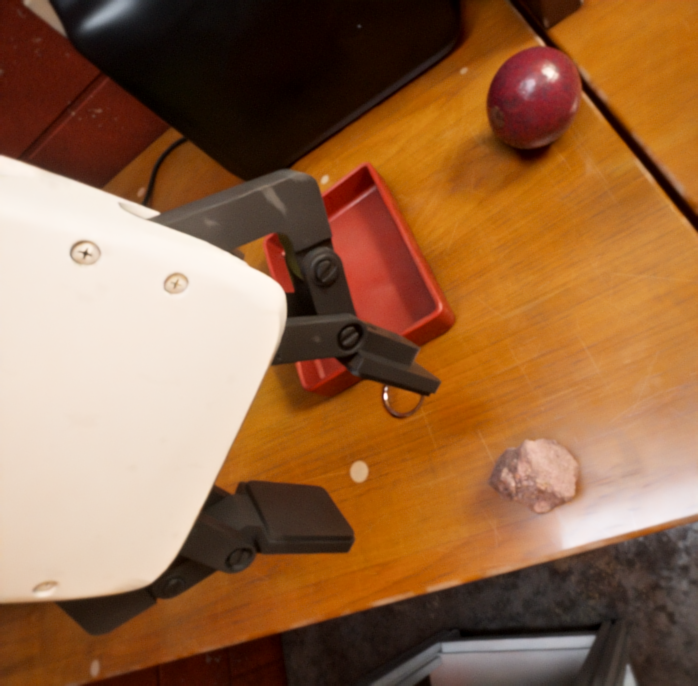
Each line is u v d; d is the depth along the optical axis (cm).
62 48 53.8
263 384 40.3
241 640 33.7
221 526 14.6
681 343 25.1
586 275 28.9
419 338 32.1
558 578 101.8
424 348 33.2
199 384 11.1
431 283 31.2
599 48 33.3
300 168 46.9
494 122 30.9
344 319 13.6
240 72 37.7
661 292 26.4
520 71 28.4
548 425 27.3
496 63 37.9
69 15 34.5
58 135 62.3
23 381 9.0
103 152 65.9
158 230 10.3
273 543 15.3
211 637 35.1
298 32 36.0
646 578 94.0
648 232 27.8
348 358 14.7
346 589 30.7
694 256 26.1
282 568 33.7
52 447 9.7
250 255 46.8
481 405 29.8
